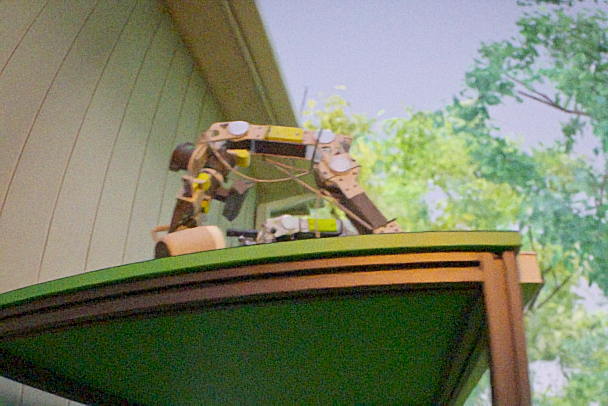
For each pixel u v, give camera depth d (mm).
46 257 1094
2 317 625
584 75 6050
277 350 966
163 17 1517
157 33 1502
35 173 993
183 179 831
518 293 557
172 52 1671
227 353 970
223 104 2293
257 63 1994
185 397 1372
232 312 753
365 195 954
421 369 1151
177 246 821
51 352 875
